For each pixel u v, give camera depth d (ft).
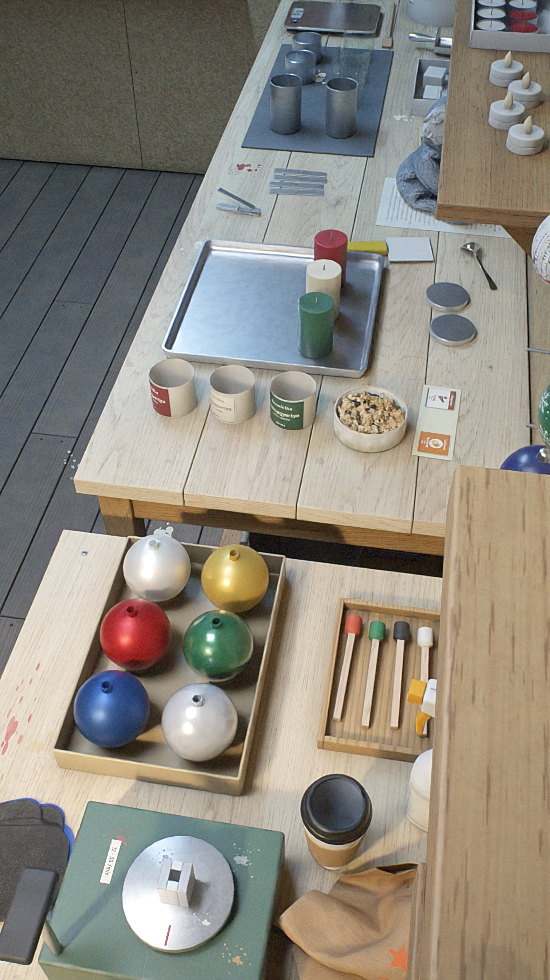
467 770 0.670
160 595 3.576
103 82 10.972
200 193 5.654
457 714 0.701
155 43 10.536
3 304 9.842
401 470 4.057
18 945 2.308
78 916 2.731
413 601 3.742
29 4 10.452
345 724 3.348
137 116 11.211
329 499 3.944
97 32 10.554
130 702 3.144
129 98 11.063
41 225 10.890
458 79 3.704
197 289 4.956
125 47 10.626
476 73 3.740
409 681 3.466
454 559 0.803
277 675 3.514
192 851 2.813
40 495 7.975
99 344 9.374
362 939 2.733
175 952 2.639
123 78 10.896
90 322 9.622
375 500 3.938
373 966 2.593
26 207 11.169
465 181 3.161
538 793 0.658
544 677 0.722
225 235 5.336
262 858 2.843
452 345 4.632
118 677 3.191
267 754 3.295
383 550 6.602
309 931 2.750
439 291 4.902
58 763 3.236
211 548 3.774
